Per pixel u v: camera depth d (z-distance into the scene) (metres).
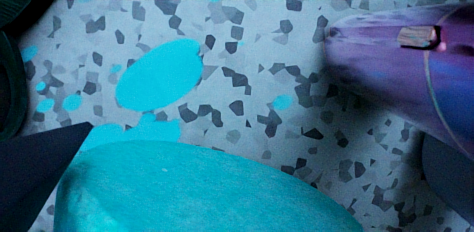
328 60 0.109
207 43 0.113
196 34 0.112
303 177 0.122
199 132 0.118
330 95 0.117
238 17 0.111
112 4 0.109
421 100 0.054
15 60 0.100
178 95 0.115
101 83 0.114
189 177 0.087
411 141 0.120
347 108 0.118
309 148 0.120
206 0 0.110
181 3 0.110
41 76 0.113
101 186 0.069
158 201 0.071
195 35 0.112
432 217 0.127
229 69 0.114
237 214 0.076
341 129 0.119
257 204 0.083
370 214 0.125
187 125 0.117
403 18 0.063
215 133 0.118
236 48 0.113
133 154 0.091
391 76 0.064
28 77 0.113
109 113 0.116
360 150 0.120
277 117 0.118
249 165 0.109
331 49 0.103
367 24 0.079
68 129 0.060
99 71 0.113
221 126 0.118
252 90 0.116
